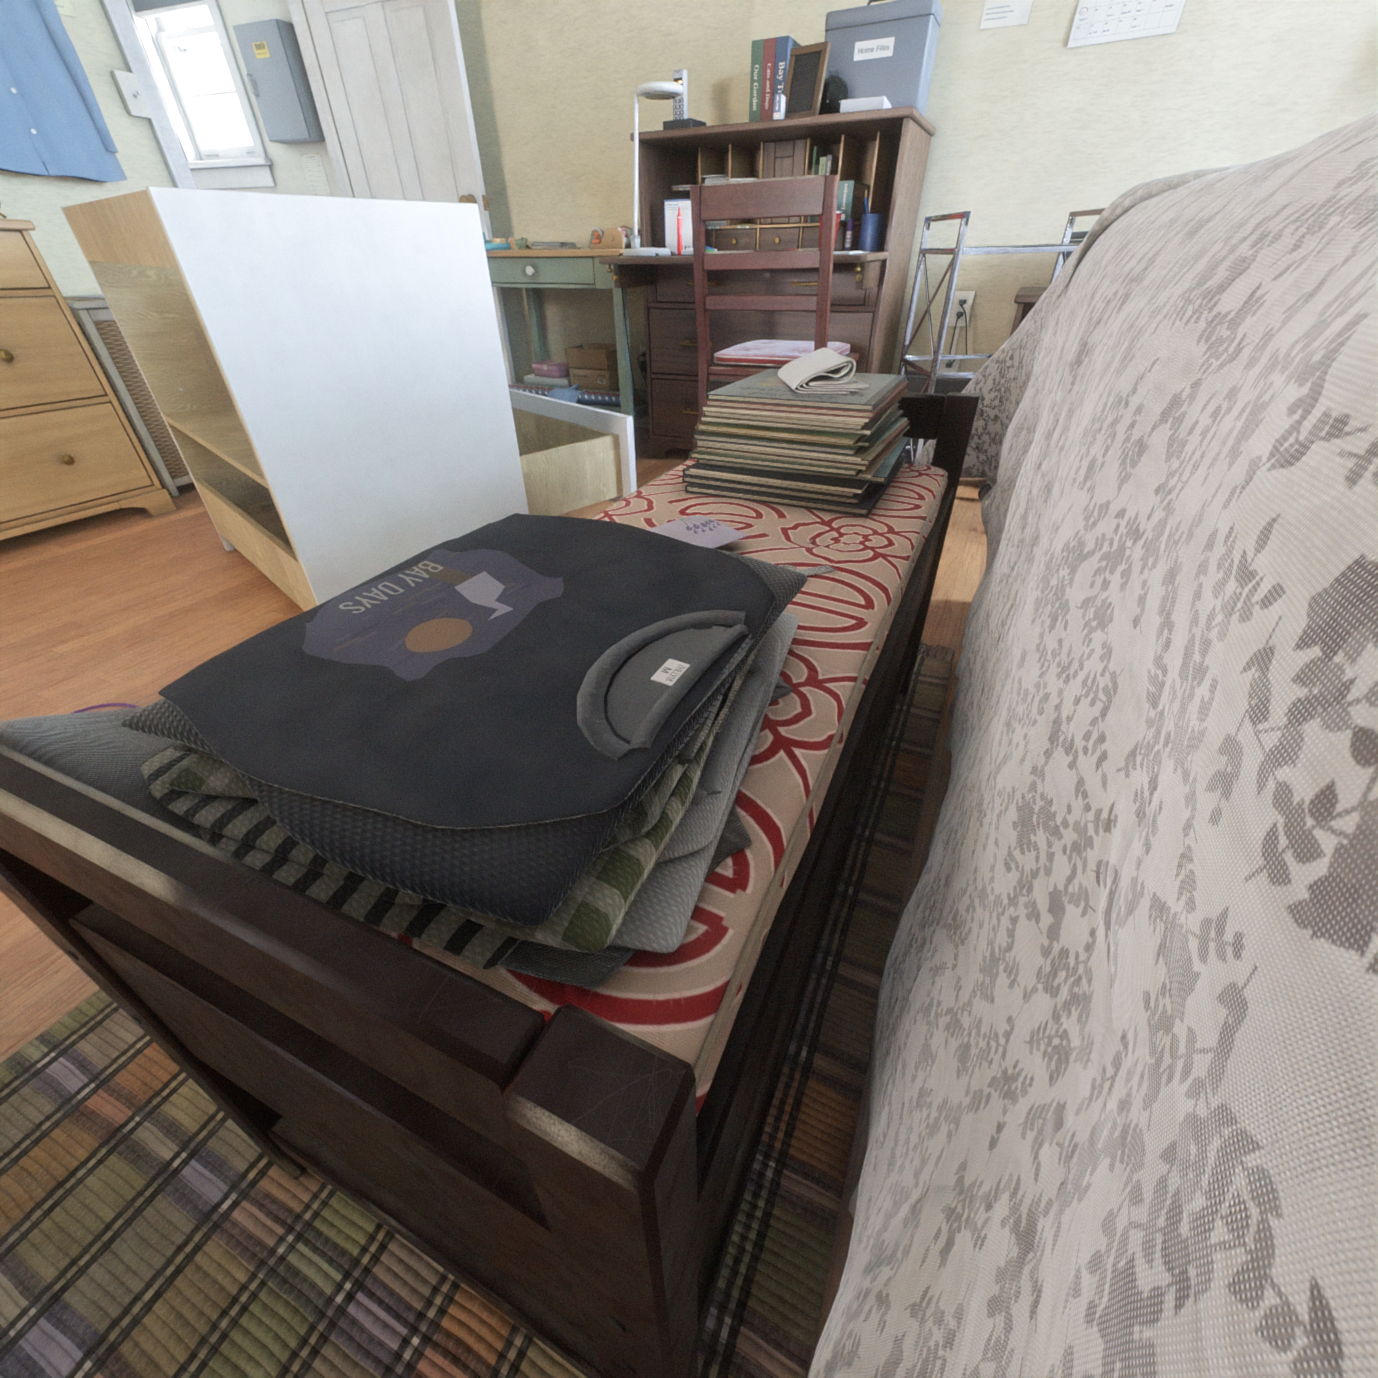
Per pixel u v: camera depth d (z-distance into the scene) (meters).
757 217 1.717
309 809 0.281
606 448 1.803
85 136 2.159
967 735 0.537
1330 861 0.071
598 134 2.690
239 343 1.100
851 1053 0.713
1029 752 0.233
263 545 1.519
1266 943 0.078
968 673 0.592
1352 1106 0.060
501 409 1.474
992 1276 0.138
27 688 1.352
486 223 2.878
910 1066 0.295
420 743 0.305
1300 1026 0.069
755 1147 0.539
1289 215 0.188
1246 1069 0.075
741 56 2.363
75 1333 0.548
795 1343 0.532
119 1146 0.656
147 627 1.565
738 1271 0.567
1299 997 0.071
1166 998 0.104
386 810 0.274
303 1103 0.367
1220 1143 0.074
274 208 1.066
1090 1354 0.083
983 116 2.174
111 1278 0.575
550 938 0.257
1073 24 1.991
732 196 1.718
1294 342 0.132
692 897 0.319
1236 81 1.922
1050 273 2.305
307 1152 0.540
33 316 1.863
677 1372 0.299
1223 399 0.163
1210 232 0.259
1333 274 0.143
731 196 1.719
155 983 0.364
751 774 0.408
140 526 2.140
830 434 0.784
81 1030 0.753
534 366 3.072
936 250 1.709
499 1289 0.468
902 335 2.592
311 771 0.290
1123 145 2.076
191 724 0.328
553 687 0.340
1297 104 1.899
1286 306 0.157
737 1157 0.531
